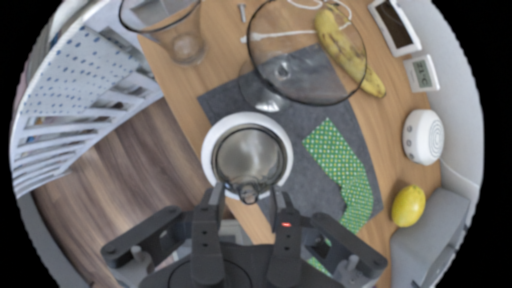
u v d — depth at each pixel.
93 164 0.995
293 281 0.058
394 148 0.320
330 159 0.302
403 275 0.293
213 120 0.282
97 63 0.311
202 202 0.133
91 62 0.293
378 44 0.294
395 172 0.326
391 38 0.272
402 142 0.321
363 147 0.308
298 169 0.301
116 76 0.422
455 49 0.150
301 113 0.292
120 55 0.347
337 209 0.317
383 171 0.322
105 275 1.087
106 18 0.211
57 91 0.275
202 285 0.056
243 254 0.082
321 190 0.309
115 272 0.065
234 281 0.066
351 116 0.299
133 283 0.061
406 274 0.277
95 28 0.214
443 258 0.255
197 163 1.051
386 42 0.295
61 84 0.265
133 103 0.725
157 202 1.056
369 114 0.307
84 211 1.018
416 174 0.335
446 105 0.273
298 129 0.294
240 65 0.280
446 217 0.246
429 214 0.303
